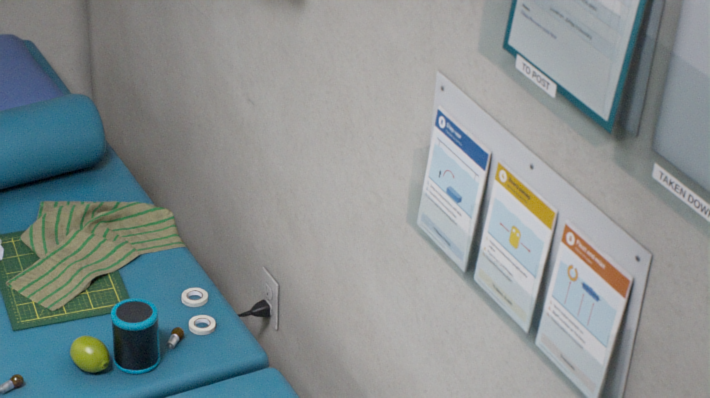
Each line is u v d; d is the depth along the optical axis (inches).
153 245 118.46
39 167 122.97
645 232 76.30
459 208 90.82
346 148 104.57
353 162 104.13
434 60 90.68
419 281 99.75
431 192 93.33
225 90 122.14
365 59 98.67
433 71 91.11
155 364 107.00
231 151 124.38
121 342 105.38
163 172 141.56
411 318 102.23
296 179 113.74
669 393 78.04
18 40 137.25
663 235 75.06
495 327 92.25
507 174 85.86
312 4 103.71
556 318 84.10
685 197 68.95
